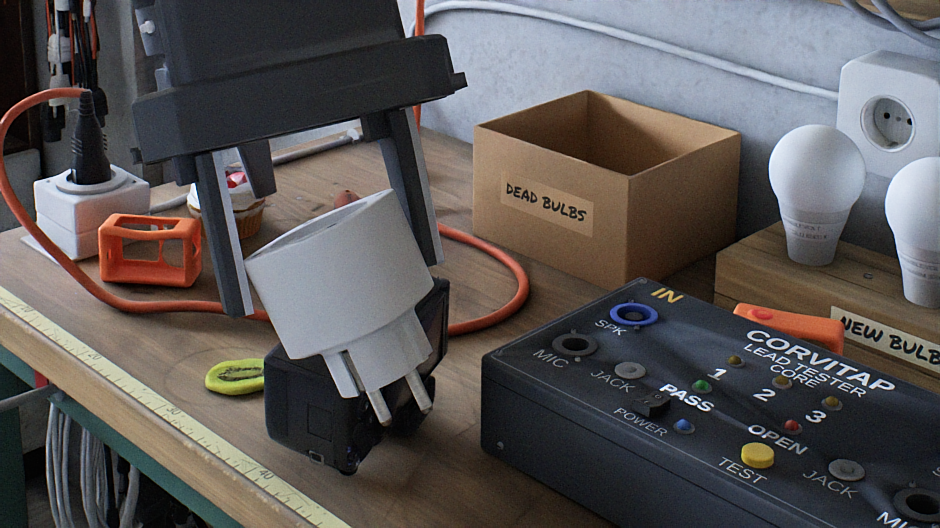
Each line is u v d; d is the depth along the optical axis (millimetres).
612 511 749
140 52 1254
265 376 778
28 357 973
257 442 829
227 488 799
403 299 471
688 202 1067
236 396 881
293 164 1300
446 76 502
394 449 823
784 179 963
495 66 1328
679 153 1154
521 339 827
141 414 862
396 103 485
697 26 1143
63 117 1897
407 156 496
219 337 959
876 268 981
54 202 1093
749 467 695
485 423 814
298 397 772
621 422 736
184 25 471
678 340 827
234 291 474
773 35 1090
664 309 868
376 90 484
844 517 654
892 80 972
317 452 782
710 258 1100
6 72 2073
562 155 1051
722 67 1121
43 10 1998
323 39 484
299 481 789
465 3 1329
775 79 1084
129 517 1208
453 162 1311
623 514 743
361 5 490
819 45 1061
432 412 865
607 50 1220
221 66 472
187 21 471
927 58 997
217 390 883
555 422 770
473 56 1348
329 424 768
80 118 1098
